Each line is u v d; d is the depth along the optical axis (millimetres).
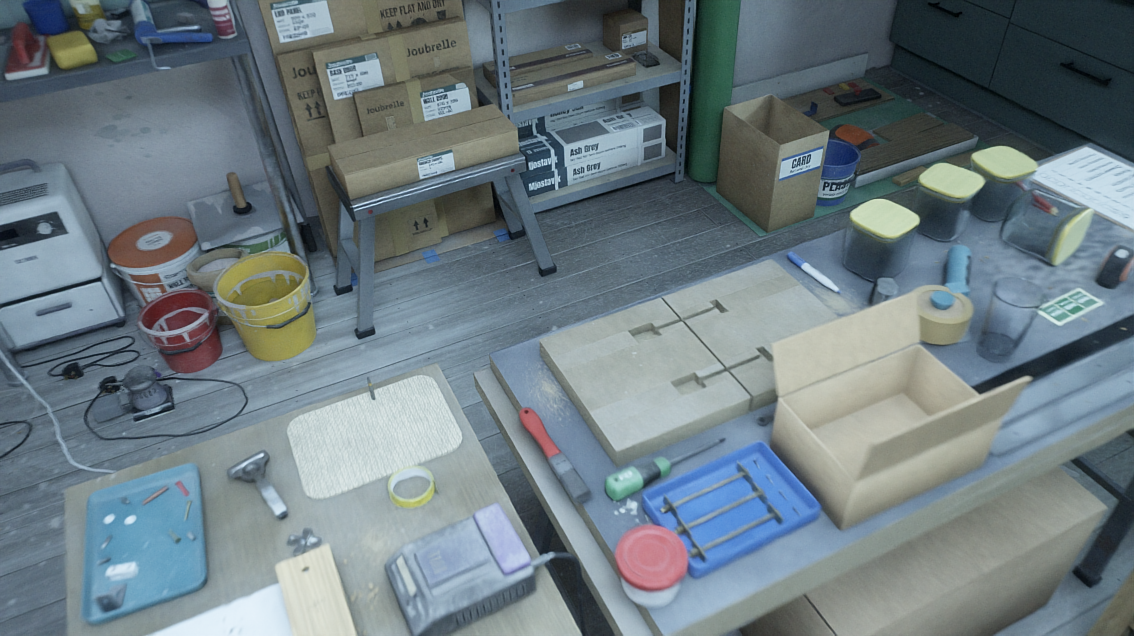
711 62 3024
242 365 2639
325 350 2679
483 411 2451
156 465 1271
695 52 3070
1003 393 1106
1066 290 1544
